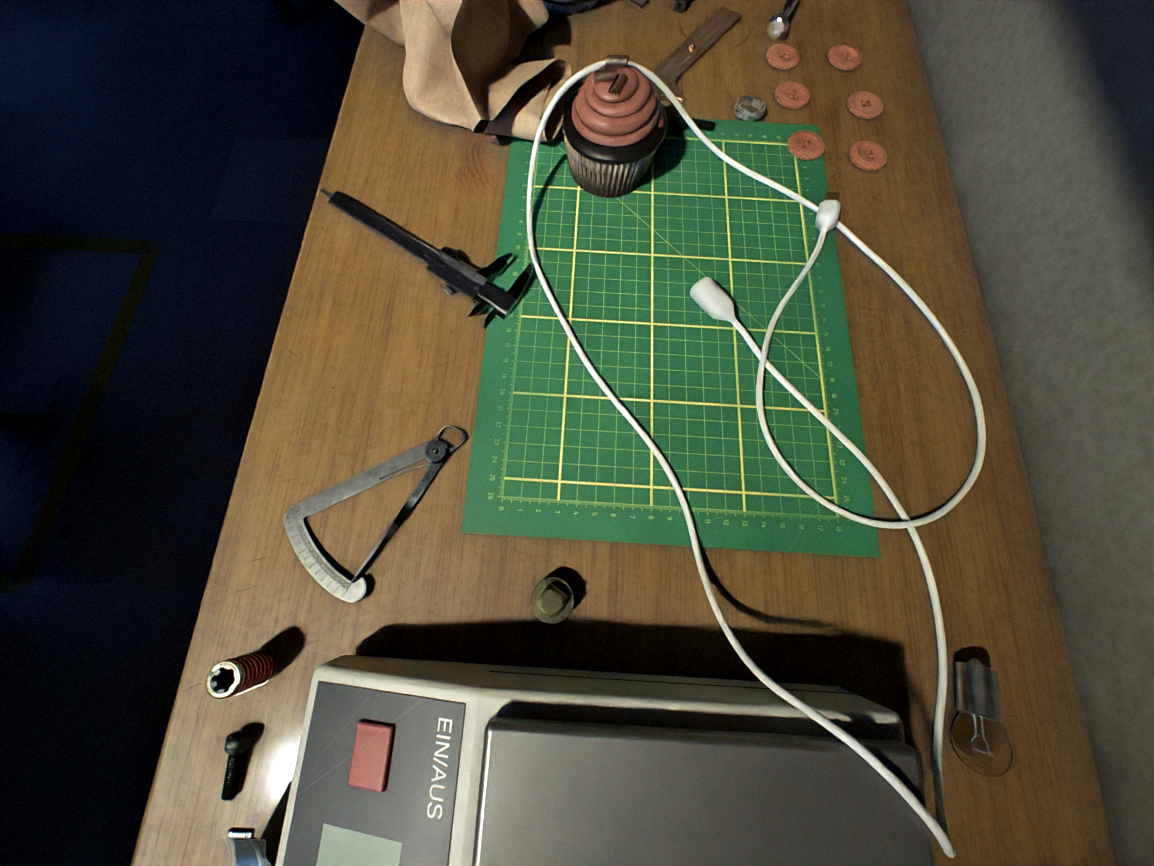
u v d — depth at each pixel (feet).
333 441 0.819
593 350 0.867
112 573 3.523
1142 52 0.691
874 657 0.722
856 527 0.773
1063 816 0.660
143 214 4.545
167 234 4.475
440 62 0.990
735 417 0.830
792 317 0.893
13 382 3.991
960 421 0.843
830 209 0.908
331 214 0.968
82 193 4.617
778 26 1.116
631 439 0.815
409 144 1.029
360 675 0.602
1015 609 0.745
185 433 3.868
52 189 4.629
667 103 1.075
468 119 0.917
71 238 4.450
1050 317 0.810
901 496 0.800
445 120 1.015
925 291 0.927
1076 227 0.775
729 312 0.853
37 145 4.803
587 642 0.725
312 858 0.543
